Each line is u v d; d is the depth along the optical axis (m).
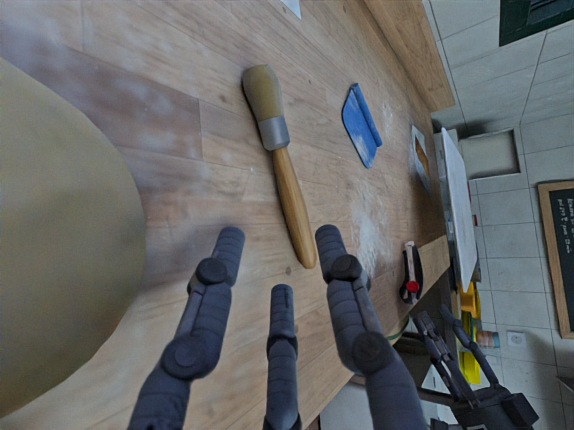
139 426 0.077
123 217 0.123
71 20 0.153
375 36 0.655
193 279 0.129
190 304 0.114
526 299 1.625
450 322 0.532
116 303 0.120
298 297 0.292
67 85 0.148
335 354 0.339
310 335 0.301
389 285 0.530
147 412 0.080
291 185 0.265
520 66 0.990
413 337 1.992
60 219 0.100
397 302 0.557
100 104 0.160
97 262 0.111
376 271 0.483
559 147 1.547
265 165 0.273
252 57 0.276
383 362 0.090
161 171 0.185
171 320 0.179
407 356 1.894
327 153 0.384
